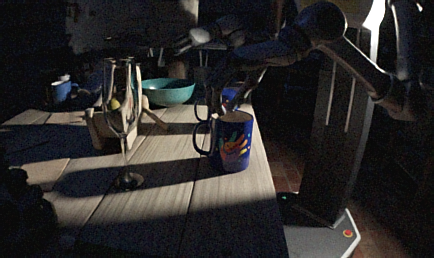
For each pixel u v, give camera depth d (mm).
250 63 401
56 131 674
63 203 385
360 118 846
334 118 940
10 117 2259
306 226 1055
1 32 2356
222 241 333
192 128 715
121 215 374
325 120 977
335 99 919
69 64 3440
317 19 373
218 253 312
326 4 367
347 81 857
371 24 635
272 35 1092
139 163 527
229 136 474
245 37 927
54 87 842
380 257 1088
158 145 610
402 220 1339
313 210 1103
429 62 1813
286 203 1221
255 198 426
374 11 587
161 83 982
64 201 390
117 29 5891
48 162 501
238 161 495
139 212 384
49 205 347
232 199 423
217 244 328
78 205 385
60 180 448
